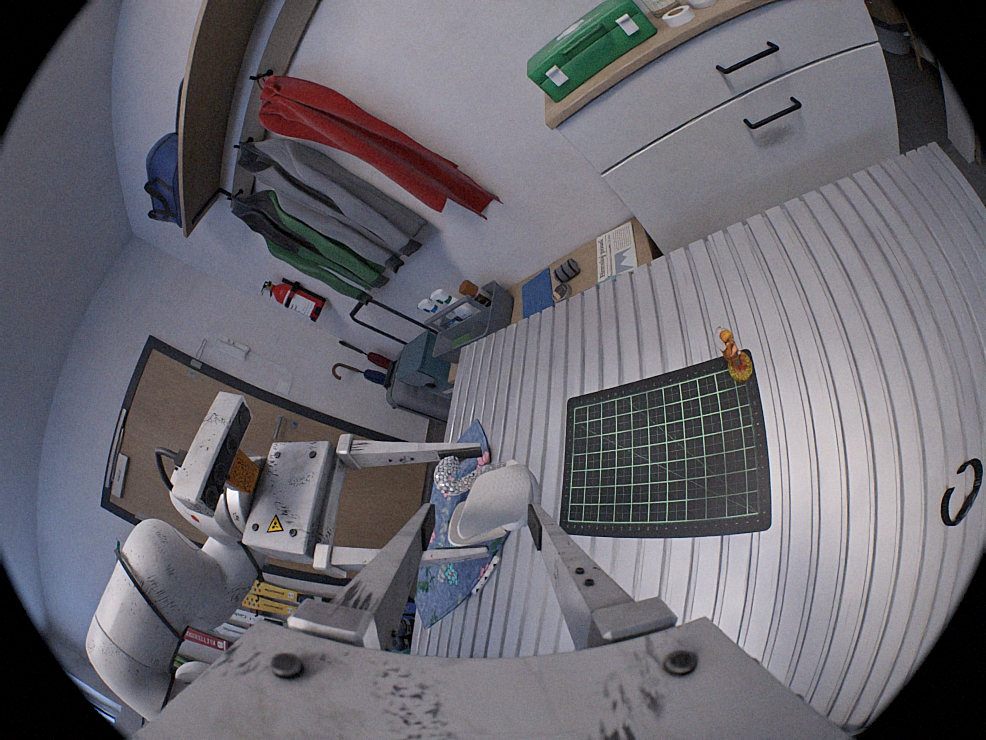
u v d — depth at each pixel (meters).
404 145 0.801
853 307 0.213
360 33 0.511
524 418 0.595
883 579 0.079
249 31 0.410
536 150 0.819
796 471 0.225
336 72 0.607
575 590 0.074
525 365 0.655
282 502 0.190
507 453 0.591
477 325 1.319
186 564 0.141
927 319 0.115
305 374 1.819
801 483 0.215
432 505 0.156
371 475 1.897
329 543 0.187
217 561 0.190
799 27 0.159
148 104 0.482
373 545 1.737
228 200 1.004
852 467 0.171
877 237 0.185
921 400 0.112
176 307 1.317
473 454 0.233
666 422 0.380
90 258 0.743
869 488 0.144
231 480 0.167
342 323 1.854
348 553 0.169
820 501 0.188
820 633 0.107
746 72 0.300
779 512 0.222
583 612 0.065
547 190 0.940
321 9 0.425
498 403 0.672
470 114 0.738
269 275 1.476
